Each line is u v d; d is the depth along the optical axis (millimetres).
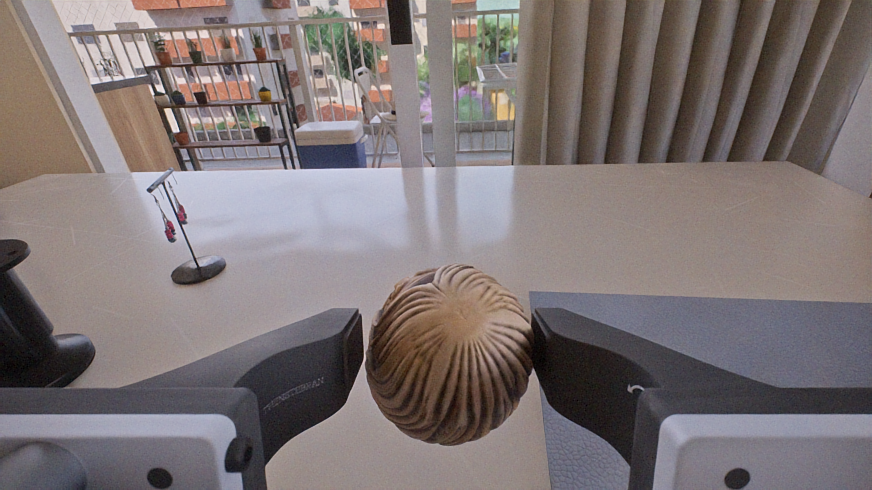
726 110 898
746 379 74
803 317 343
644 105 910
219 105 2787
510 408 105
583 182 658
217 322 379
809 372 291
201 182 747
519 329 99
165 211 629
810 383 282
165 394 52
